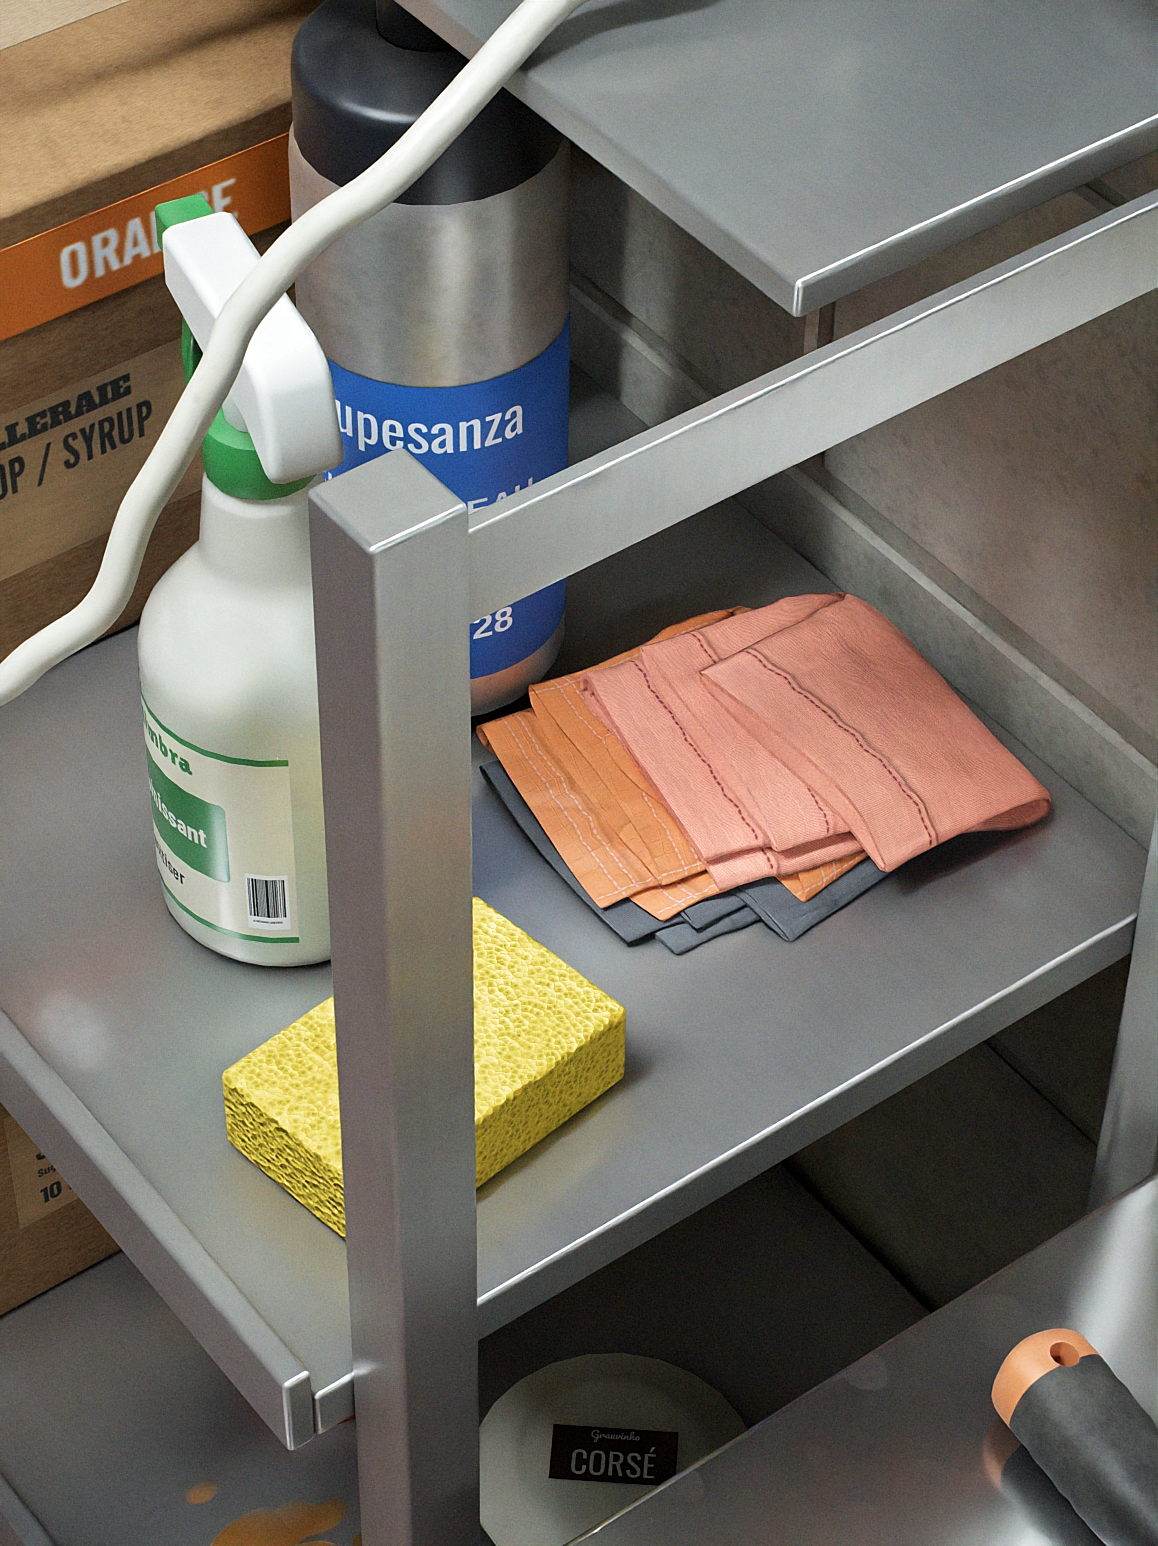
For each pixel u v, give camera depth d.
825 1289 1.560
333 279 1.173
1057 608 1.269
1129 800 1.282
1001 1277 1.141
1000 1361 1.118
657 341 1.417
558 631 1.307
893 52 1.007
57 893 1.249
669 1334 1.542
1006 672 1.311
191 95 1.234
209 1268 1.121
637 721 1.277
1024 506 1.259
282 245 1.008
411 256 1.153
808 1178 1.609
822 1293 1.558
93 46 1.253
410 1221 1.025
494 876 1.258
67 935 1.236
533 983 1.178
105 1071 1.194
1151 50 1.010
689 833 1.242
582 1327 1.544
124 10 1.269
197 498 1.323
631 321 1.427
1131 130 0.984
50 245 1.208
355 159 1.136
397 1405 1.086
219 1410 1.512
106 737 1.303
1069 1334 1.089
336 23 1.151
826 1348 1.538
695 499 0.930
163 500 1.049
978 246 1.215
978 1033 1.228
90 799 1.281
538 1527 1.452
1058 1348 1.087
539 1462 1.469
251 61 1.248
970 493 1.282
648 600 1.357
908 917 1.247
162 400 1.283
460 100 0.990
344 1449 1.499
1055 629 1.275
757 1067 1.199
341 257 1.164
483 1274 1.139
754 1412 1.515
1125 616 1.238
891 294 1.269
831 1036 1.209
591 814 1.264
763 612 1.308
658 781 1.257
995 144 0.977
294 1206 1.157
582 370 1.452
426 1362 1.076
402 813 0.913
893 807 1.244
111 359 1.256
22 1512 1.459
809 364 0.930
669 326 1.398
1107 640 1.253
